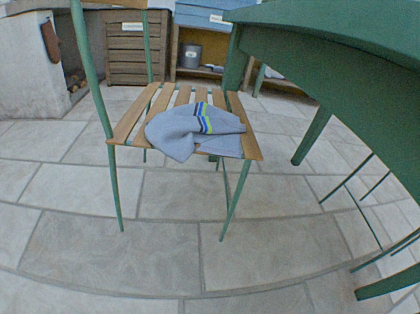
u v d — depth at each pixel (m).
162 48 1.475
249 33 0.478
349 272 0.574
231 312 0.465
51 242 0.524
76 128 1.074
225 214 0.762
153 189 0.809
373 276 0.547
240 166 1.016
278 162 1.097
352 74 0.160
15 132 0.945
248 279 0.557
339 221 0.788
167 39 1.602
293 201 0.865
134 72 1.610
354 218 0.810
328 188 0.974
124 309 0.427
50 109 1.063
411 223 0.797
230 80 0.679
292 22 0.182
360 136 0.156
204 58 2.074
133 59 1.518
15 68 0.799
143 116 1.288
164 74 1.740
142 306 0.446
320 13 0.132
